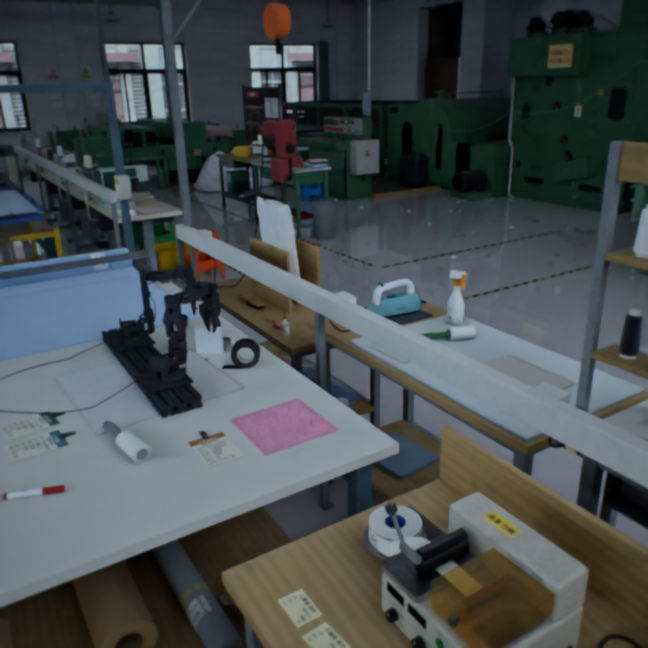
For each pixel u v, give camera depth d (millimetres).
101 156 10777
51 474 1585
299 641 1153
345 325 2286
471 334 2417
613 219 1393
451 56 15823
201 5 14784
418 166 10575
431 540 1218
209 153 11912
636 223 7967
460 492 1553
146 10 14192
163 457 1645
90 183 5382
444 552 1148
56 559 1298
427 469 2730
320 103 13297
